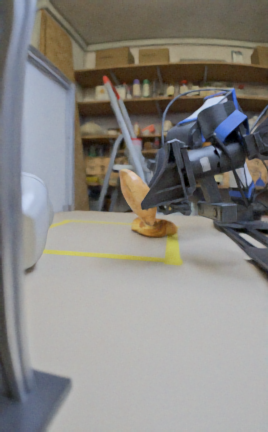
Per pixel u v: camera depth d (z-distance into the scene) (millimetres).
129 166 1828
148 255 553
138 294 351
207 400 160
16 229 142
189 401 161
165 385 182
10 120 136
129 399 166
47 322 272
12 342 137
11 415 129
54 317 283
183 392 173
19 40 132
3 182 128
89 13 2213
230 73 2427
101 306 313
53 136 1309
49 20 2011
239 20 2130
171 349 231
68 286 373
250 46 2491
